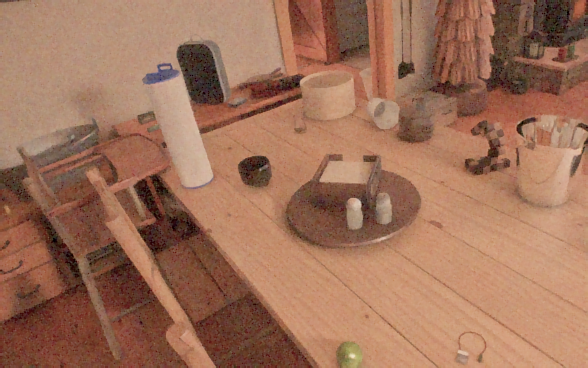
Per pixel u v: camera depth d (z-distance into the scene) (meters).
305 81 1.991
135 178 1.596
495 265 1.024
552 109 3.446
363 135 1.732
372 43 3.452
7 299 2.024
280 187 1.463
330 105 1.876
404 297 0.974
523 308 0.907
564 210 1.164
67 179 2.034
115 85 2.322
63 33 2.066
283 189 1.449
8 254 1.962
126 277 2.332
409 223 1.143
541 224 1.128
